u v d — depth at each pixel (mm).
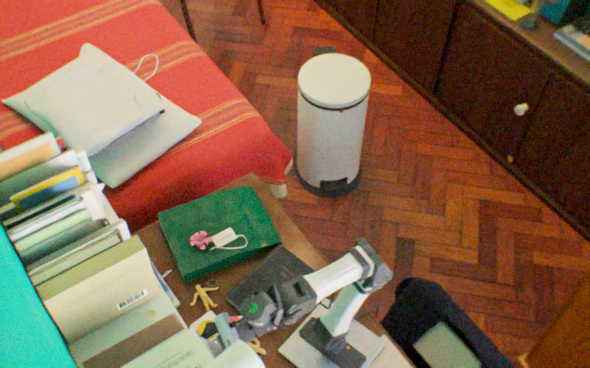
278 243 2107
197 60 2925
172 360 1345
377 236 3003
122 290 1389
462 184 3182
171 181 2554
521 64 2836
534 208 3092
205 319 1875
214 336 1719
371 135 3377
